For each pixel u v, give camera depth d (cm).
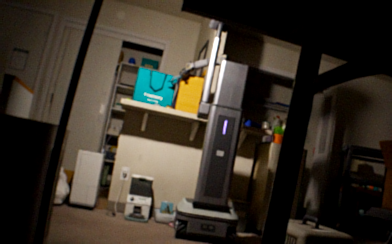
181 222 238.4
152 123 312.7
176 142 320.0
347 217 435.3
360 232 470.1
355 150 470.0
